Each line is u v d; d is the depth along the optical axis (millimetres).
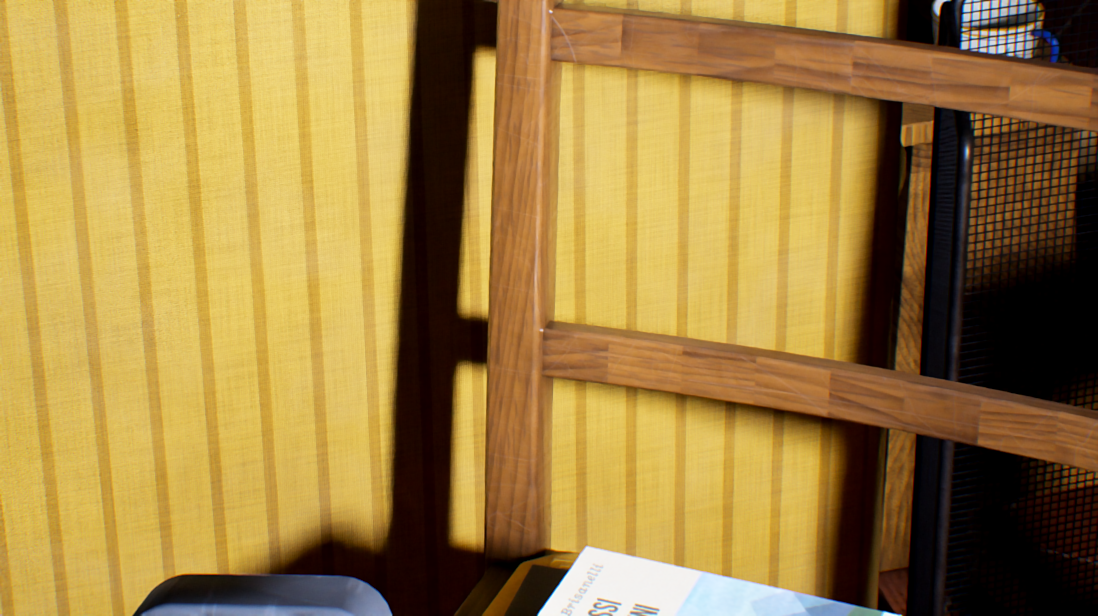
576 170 1793
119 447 1788
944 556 2012
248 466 1821
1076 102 1511
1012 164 2323
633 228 1824
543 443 1704
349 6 1699
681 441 1908
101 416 1774
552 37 1607
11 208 1695
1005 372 2415
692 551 1951
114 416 1777
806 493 1957
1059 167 2182
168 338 1764
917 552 2267
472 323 1821
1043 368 2263
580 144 1786
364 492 1854
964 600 2421
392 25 1713
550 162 1639
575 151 1787
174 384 1779
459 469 1867
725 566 1965
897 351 2374
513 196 1640
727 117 1807
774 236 1857
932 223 2160
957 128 1887
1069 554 2356
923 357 2214
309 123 1726
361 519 1863
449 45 1729
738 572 1970
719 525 1948
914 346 2376
